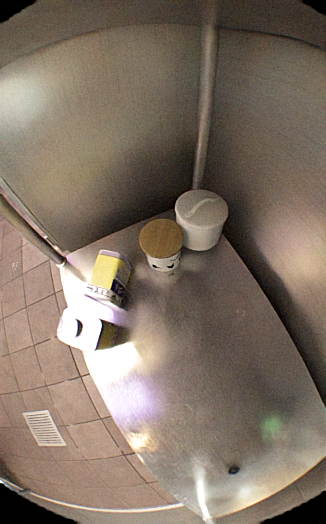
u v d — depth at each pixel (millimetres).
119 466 368
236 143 404
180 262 570
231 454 276
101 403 526
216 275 546
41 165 344
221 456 276
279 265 463
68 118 289
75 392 540
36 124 257
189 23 148
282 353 419
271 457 242
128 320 489
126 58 223
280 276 474
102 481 302
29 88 181
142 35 182
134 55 223
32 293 747
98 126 344
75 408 504
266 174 370
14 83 150
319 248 308
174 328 477
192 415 355
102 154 415
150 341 461
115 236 623
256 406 350
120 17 90
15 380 526
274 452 251
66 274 559
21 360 581
